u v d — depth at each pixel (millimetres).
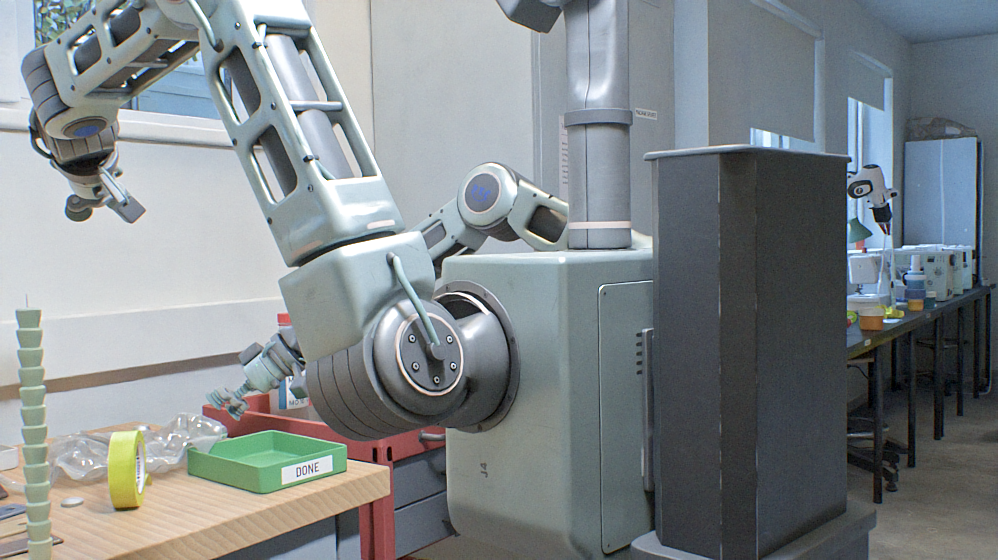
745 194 664
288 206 691
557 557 746
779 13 4538
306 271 678
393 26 2066
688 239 684
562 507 703
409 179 2066
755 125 4364
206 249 1762
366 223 680
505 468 745
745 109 4119
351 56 2074
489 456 757
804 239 721
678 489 703
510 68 1885
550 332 701
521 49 1866
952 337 6647
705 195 671
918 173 6714
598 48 837
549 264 698
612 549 740
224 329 1743
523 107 1872
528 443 725
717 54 3839
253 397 1673
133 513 1033
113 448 1028
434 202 2027
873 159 6609
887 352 6510
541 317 707
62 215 1526
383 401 650
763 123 4476
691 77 3805
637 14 2236
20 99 1639
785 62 4713
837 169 761
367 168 734
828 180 749
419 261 702
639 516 766
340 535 1188
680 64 3830
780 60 4648
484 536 812
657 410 722
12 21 1624
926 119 6735
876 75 6303
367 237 684
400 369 653
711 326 674
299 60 729
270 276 1893
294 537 1110
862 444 4829
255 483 1100
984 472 4237
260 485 1096
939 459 4488
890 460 4260
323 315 675
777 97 4635
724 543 679
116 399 1613
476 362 704
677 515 705
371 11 2103
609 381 731
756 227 666
